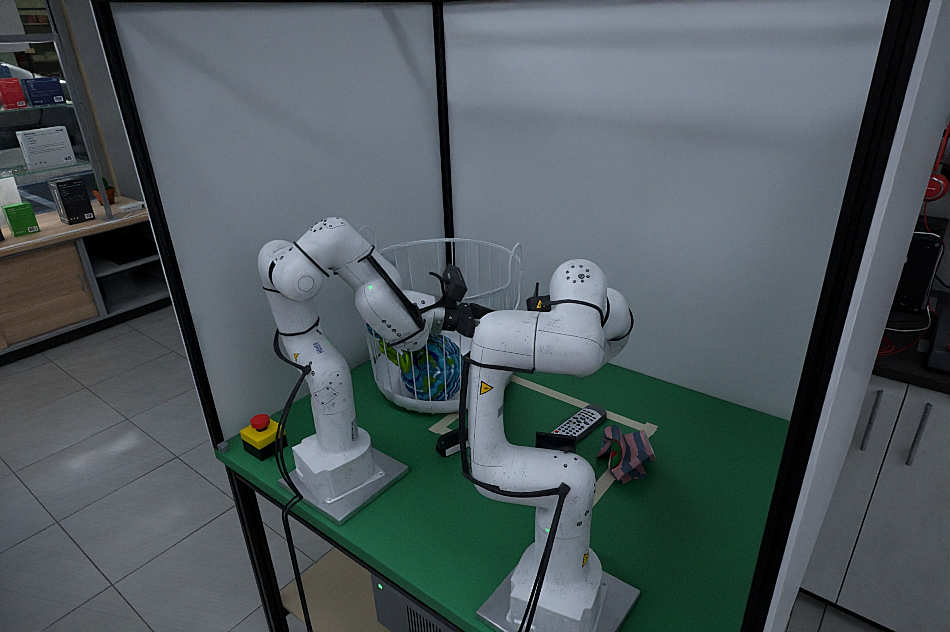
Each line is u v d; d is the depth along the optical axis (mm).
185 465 2466
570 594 876
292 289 999
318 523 1154
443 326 1188
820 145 1145
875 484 1596
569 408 1449
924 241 1544
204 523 2172
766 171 1219
